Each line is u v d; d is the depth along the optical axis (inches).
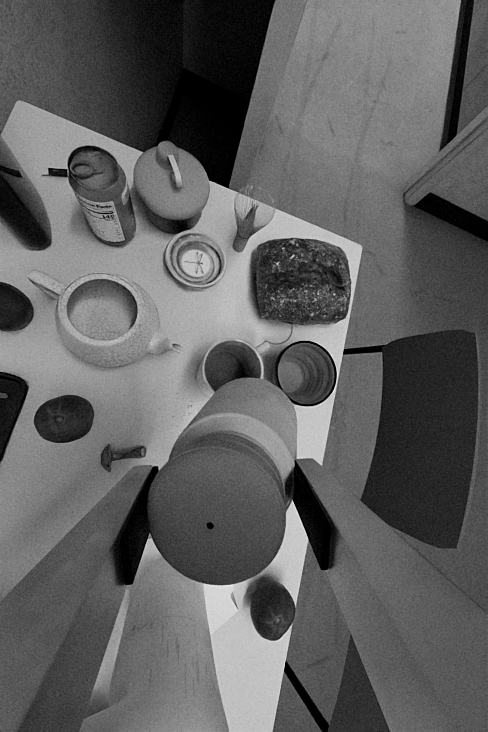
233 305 17.64
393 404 24.20
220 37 41.69
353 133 59.42
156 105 39.64
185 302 16.91
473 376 19.16
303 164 55.36
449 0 72.31
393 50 65.18
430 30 69.18
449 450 19.44
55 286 12.53
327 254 15.89
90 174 11.97
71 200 15.93
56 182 15.84
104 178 12.16
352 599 2.20
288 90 56.45
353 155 58.75
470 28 69.39
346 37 61.97
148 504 2.80
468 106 58.95
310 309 16.02
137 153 17.19
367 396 53.10
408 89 64.98
